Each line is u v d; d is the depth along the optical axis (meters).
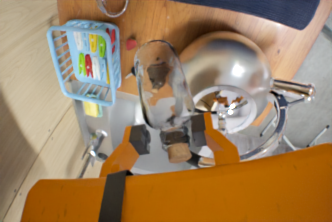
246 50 0.308
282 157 0.084
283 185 0.074
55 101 0.517
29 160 0.434
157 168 0.964
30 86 0.391
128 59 0.472
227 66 0.299
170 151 0.120
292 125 1.701
